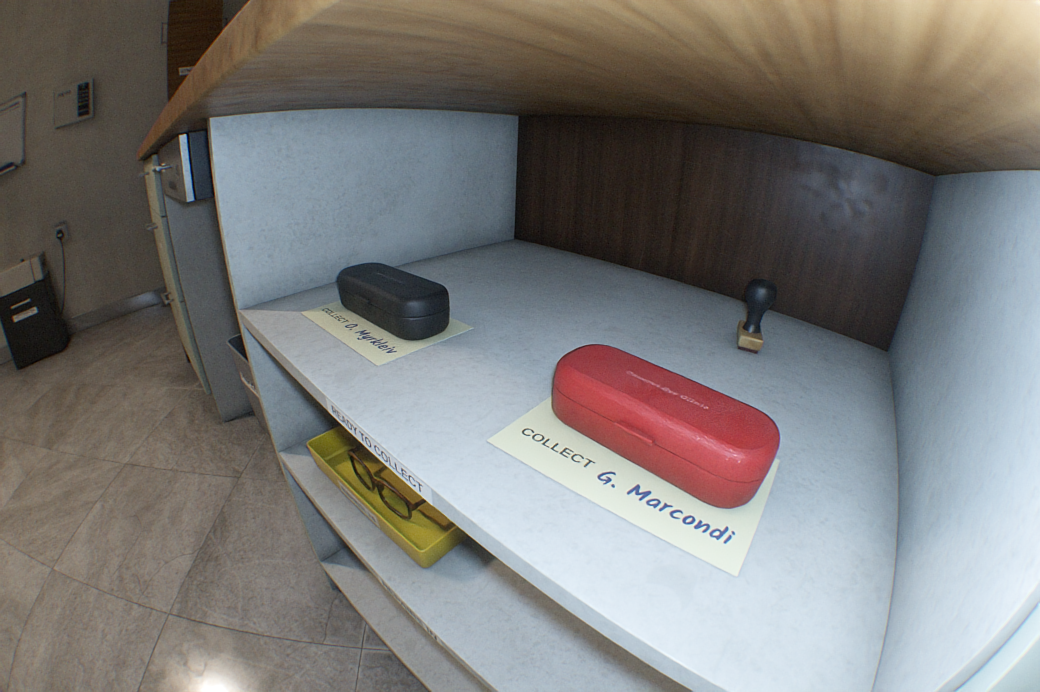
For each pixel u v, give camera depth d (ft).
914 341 1.059
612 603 0.604
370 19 0.438
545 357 1.332
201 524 2.952
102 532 2.619
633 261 2.253
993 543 0.266
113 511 2.853
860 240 1.416
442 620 1.293
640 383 0.911
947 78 0.233
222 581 2.523
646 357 1.349
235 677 1.910
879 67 0.321
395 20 0.453
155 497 3.112
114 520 2.769
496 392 1.150
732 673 0.473
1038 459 0.218
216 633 2.150
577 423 0.971
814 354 1.405
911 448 0.782
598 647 1.205
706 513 0.762
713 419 0.792
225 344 3.963
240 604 2.389
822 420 1.031
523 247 2.579
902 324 1.300
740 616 0.558
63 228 5.313
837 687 0.404
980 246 0.578
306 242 1.774
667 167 1.932
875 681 0.383
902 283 1.330
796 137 1.423
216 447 3.823
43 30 3.123
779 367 1.308
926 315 0.981
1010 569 0.194
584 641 1.227
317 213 1.763
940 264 0.914
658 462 0.829
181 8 5.145
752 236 1.762
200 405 4.436
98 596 2.081
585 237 2.414
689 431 0.767
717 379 1.232
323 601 2.526
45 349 5.126
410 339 1.393
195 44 5.724
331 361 1.272
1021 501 0.232
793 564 0.634
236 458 3.715
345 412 1.044
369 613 2.166
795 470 0.860
